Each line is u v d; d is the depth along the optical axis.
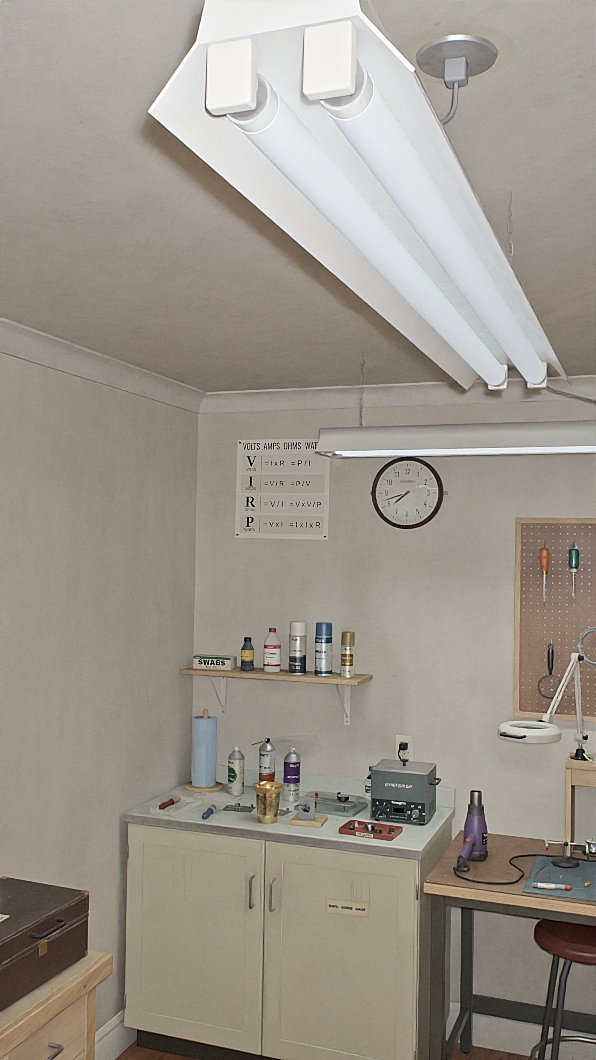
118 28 1.183
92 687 3.281
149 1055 3.438
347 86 0.639
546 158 1.550
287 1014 3.221
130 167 1.615
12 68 1.287
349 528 3.779
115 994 3.437
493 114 1.398
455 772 3.611
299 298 2.438
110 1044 3.378
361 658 3.748
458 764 3.608
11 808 2.873
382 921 3.119
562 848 3.374
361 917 3.143
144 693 3.615
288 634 3.854
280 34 0.661
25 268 2.215
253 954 3.265
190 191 1.719
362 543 3.759
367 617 3.744
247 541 3.926
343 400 3.788
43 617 3.015
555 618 3.483
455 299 1.345
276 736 3.860
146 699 3.630
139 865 3.423
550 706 3.181
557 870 3.129
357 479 3.773
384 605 3.722
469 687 3.602
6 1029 1.809
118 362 3.279
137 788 3.572
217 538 3.973
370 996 3.126
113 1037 3.396
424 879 3.162
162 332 2.849
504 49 1.217
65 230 1.943
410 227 1.050
